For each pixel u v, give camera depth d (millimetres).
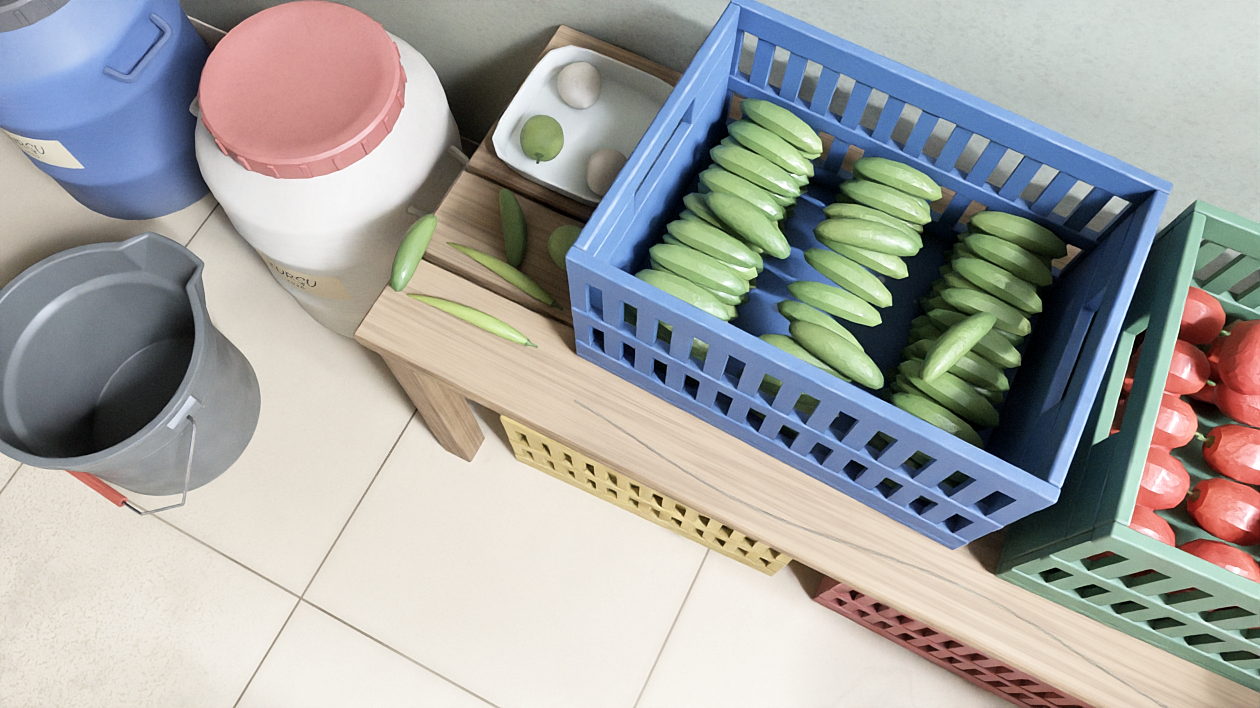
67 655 1211
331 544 1270
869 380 734
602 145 981
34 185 1475
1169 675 792
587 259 688
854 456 741
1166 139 794
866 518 840
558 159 973
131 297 1243
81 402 1294
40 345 1192
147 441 1082
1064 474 632
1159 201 713
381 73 1032
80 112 1195
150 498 1290
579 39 1036
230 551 1265
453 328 904
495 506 1293
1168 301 685
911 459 750
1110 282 715
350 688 1202
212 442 1218
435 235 942
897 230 779
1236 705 783
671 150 812
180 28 1268
